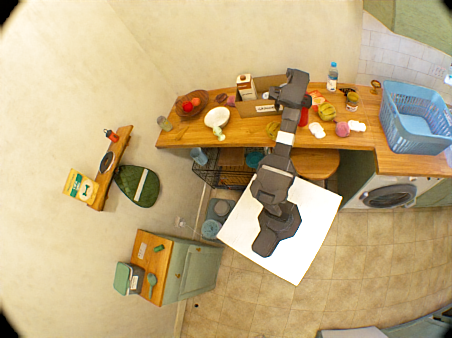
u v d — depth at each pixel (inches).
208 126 37.12
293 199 32.94
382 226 45.57
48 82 15.99
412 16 6.97
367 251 44.34
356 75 31.08
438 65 14.30
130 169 35.66
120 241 33.77
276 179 17.43
